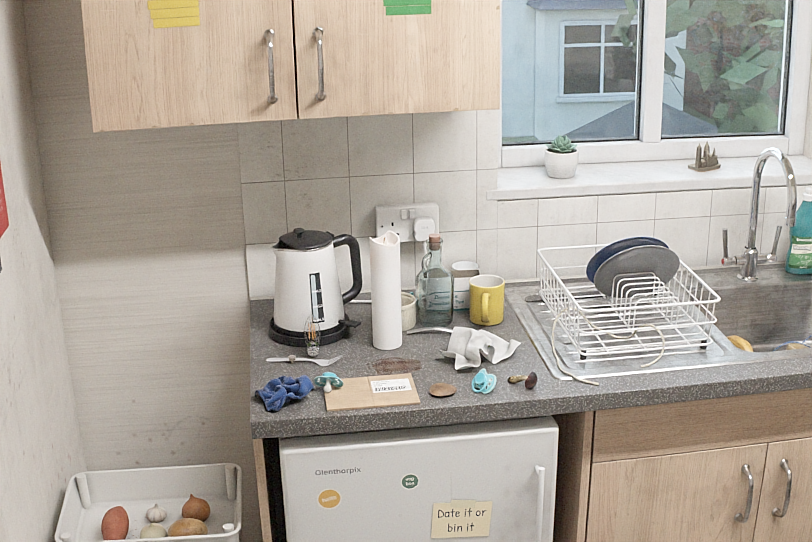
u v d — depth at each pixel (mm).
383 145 2452
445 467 2076
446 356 2227
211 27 2014
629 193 2579
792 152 2779
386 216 2478
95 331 2535
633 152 2723
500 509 2129
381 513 2097
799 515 2283
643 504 2210
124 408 2617
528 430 2073
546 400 2041
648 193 2577
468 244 2565
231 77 2054
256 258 2511
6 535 1833
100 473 2329
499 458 2084
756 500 2249
